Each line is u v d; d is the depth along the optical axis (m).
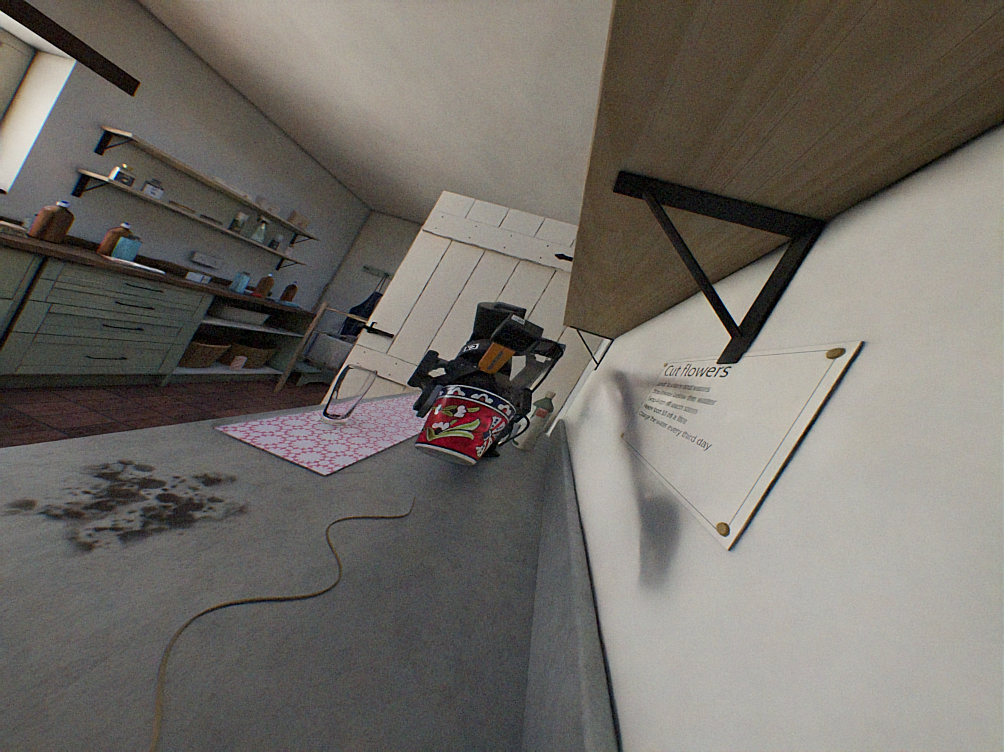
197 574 0.196
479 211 1.140
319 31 1.121
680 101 0.157
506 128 1.287
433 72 1.131
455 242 1.148
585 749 0.121
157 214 1.663
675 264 0.331
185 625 0.166
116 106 1.368
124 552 0.194
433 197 2.189
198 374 1.838
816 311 0.164
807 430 0.128
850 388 0.121
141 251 1.685
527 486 0.512
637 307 0.530
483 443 0.188
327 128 1.755
